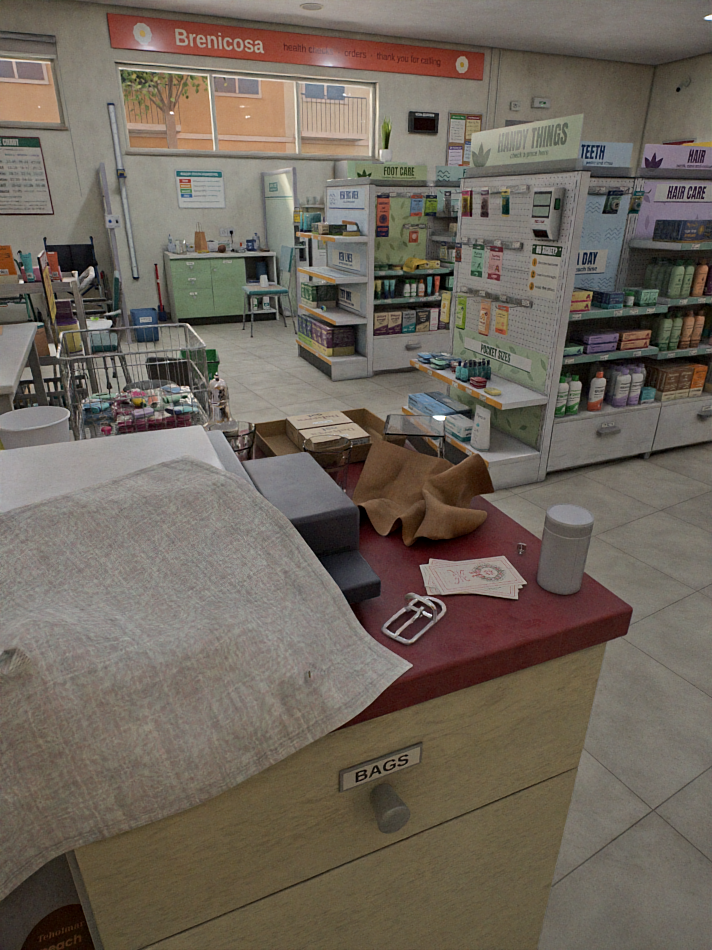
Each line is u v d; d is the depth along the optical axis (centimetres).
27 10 552.0
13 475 58.9
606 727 157.3
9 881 38.2
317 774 50.3
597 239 304.0
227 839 49.1
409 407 349.6
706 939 112.0
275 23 630.8
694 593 211.5
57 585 47.5
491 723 57.1
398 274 457.5
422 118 721.8
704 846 128.2
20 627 38.6
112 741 39.1
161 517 53.3
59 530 50.7
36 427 71.9
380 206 453.6
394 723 51.6
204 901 51.1
